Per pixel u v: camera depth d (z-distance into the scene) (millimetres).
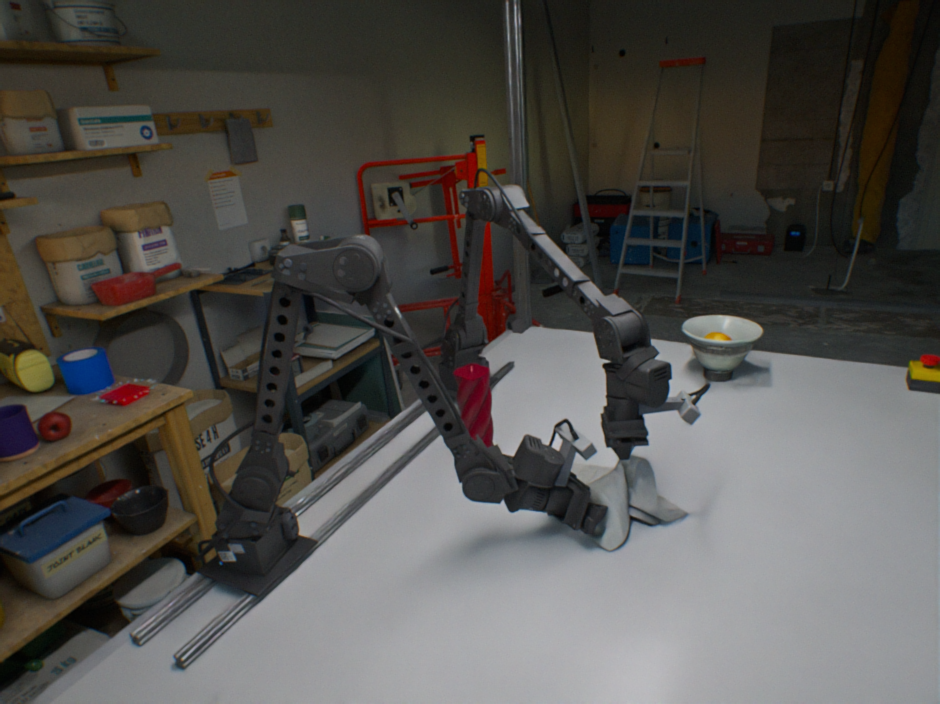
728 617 885
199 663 864
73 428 1457
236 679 836
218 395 2254
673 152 4531
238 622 931
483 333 1515
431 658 849
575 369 1723
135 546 1603
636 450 1313
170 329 2196
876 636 840
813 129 5540
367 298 851
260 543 967
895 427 1338
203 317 2319
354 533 1111
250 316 2549
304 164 2726
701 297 4648
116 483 1781
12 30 1506
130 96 1984
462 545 1063
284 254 810
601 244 5978
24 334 1665
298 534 1075
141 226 1898
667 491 1172
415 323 3734
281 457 968
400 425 1439
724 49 5593
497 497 978
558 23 5253
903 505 1093
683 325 1604
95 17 1667
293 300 845
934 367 1478
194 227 2257
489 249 3272
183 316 2260
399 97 3308
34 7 1709
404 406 3243
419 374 902
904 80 4958
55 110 1658
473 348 1524
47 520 1470
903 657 807
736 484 1180
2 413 1349
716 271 5285
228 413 2188
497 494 976
